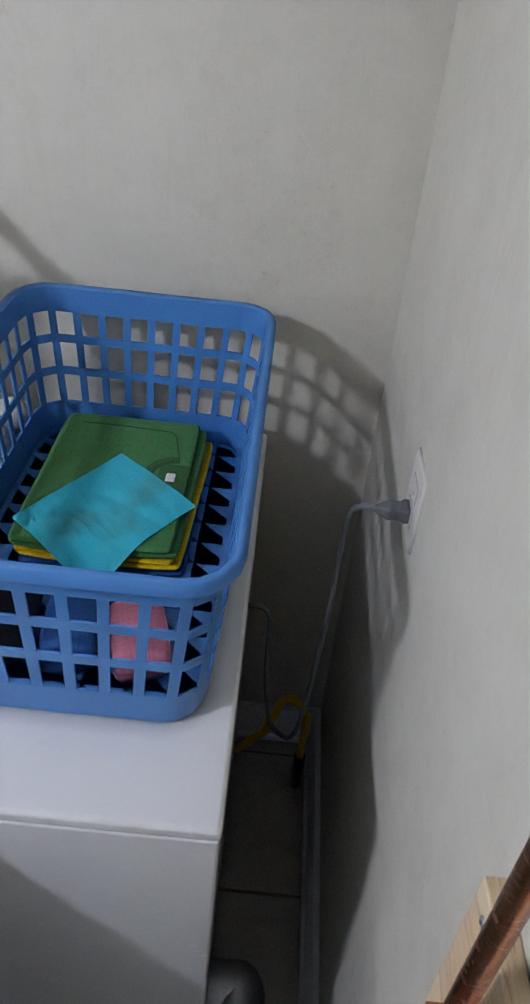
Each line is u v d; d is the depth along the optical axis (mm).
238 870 1582
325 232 1168
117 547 974
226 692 878
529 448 538
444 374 840
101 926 865
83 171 1135
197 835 746
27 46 1044
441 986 555
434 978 634
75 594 699
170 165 1124
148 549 975
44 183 1148
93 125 1098
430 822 700
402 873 790
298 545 1526
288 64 1040
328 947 1268
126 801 760
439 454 823
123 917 850
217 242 1185
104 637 739
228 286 1225
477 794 572
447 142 966
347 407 1340
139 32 1028
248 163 1116
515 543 546
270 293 1228
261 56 1036
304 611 1630
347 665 1406
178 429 1205
